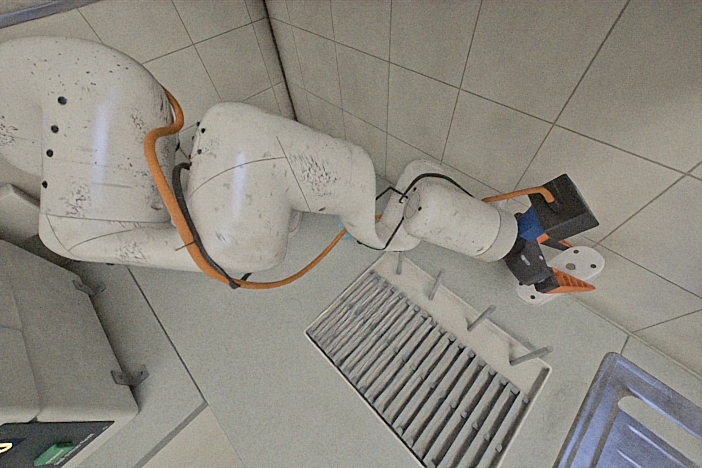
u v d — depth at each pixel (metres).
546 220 0.314
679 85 0.272
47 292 0.475
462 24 0.374
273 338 0.522
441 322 0.519
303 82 0.730
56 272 0.541
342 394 0.464
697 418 0.420
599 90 0.317
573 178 0.398
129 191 0.214
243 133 0.198
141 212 0.223
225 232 0.200
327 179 0.250
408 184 0.379
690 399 0.436
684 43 0.254
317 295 0.567
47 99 0.193
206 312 0.558
